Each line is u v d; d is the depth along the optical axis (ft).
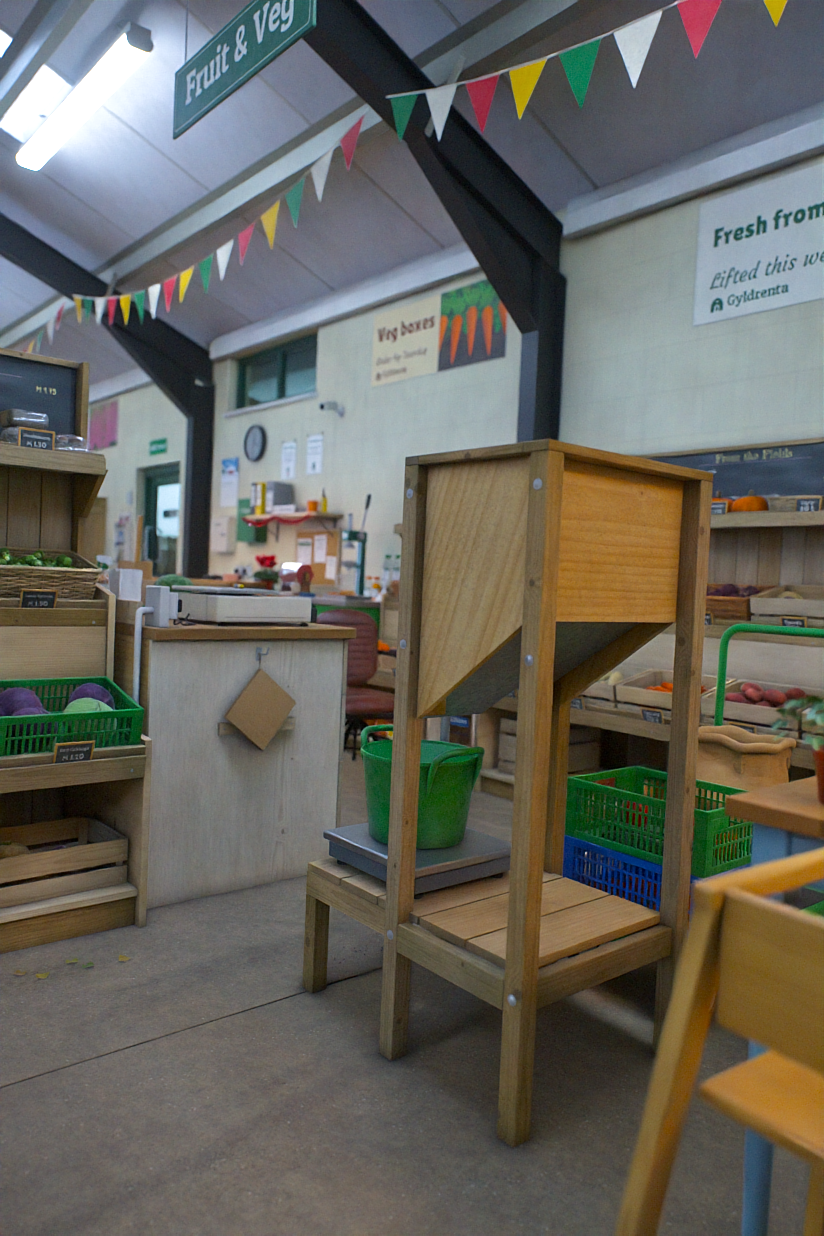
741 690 11.817
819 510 11.376
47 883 8.006
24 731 7.596
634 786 8.408
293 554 22.779
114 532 31.458
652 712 11.752
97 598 9.257
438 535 6.035
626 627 6.585
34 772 7.619
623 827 7.340
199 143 17.639
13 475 9.442
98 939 8.054
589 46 10.193
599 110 13.658
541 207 15.456
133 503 30.702
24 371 9.442
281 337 23.177
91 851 8.265
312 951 7.182
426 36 13.408
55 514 9.745
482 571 5.704
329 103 15.412
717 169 13.354
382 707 13.868
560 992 5.575
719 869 6.910
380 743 7.546
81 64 16.563
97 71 15.491
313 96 15.378
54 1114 5.457
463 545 5.844
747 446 13.075
